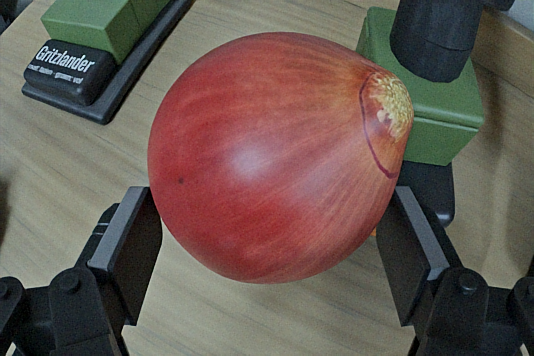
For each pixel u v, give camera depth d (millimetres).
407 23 144
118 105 271
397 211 94
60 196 241
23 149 257
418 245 80
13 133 264
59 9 246
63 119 267
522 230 226
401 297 87
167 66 285
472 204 236
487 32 254
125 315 84
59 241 227
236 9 312
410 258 83
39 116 269
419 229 85
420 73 154
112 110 261
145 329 206
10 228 230
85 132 262
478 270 216
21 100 278
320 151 70
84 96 243
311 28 301
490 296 68
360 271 220
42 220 233
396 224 95
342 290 216
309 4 315
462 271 70
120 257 80
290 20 305
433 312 62
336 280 218
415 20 139
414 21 139
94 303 65
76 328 59
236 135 73
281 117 71
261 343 203
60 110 271
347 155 71
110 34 243
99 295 67
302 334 205
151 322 208
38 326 64
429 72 152
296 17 307
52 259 222
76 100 248
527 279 65
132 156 253
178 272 221
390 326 205
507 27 236
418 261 78
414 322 80
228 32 299
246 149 72
